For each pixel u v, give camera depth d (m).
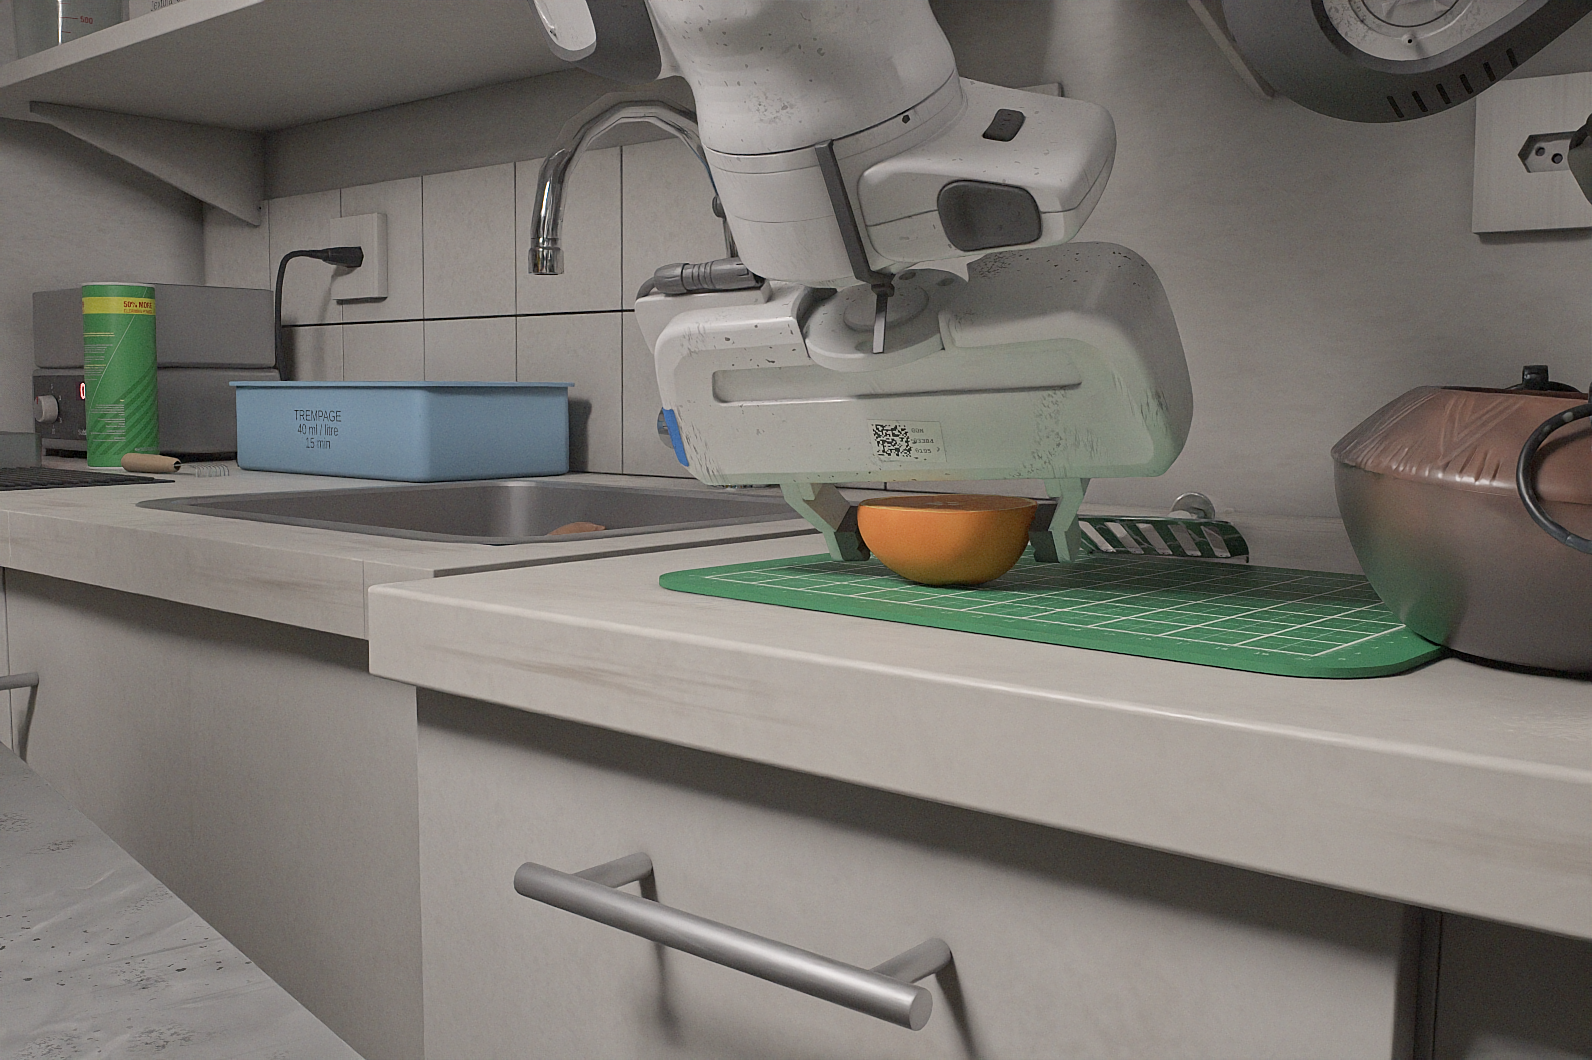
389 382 1.214
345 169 1.609
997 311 0.484
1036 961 0.421
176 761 0.848
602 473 1.374
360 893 0.733
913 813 0.446
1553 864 0.311
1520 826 0.315
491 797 0.579
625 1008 0.536
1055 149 0.453
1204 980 0.388
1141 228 1.009
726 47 0.439
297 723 0.760
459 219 1.470
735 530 0.825
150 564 0.809
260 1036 0.312
